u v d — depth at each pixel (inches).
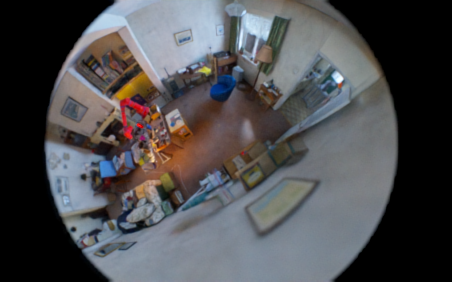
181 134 83.38
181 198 75.69
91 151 64.93
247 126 98.17
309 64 37.93
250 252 9.17
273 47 48.25
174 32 46.86
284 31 33.63
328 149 19.23
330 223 5.02
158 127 68.51
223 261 9.07
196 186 83.53
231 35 68.87
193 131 97.51
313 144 31.48
